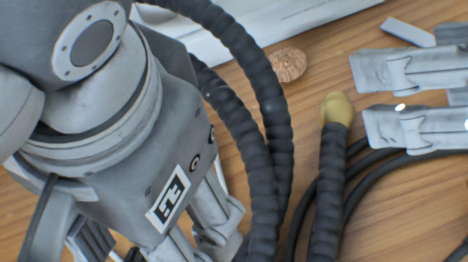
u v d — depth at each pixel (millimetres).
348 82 796
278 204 704
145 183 489
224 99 732
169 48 531
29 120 418
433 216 733
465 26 674
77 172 488
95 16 408
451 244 721
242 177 769
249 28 799
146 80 476
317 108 788
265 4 796
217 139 787
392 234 731
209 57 808
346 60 806
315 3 802
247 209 755
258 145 716
